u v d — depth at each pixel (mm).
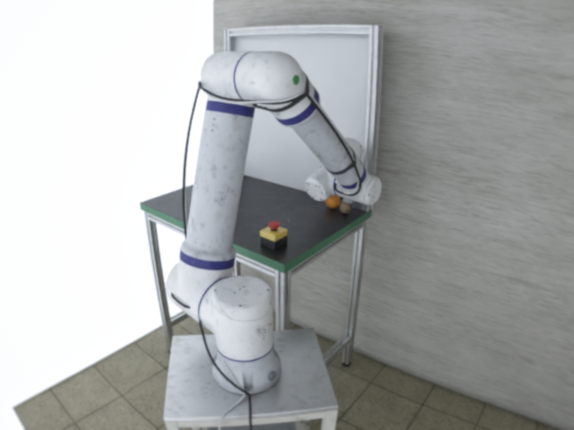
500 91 1329
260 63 892
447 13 1355
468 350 1713
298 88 924
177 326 2339
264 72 884
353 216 1662
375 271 1930
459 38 1361
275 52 904
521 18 1181
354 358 2105
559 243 1328
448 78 1444
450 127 1502
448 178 1570
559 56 1138
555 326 1405
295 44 1725
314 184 1405
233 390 1021
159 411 1709
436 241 1683
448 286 1702
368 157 1637
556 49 1137
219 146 1007
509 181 1408
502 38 1255
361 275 1849
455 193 1569
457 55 1390
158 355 2086
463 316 1689
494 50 1291
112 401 1728
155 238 1851
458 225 1598
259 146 2041
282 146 1947
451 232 1627
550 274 1380
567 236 1300
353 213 1691
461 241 1608
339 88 1659
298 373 1104
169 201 1801
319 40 1644
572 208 1262
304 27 1623
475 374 1717
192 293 1061
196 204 1050
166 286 1137
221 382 1034
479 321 1643
